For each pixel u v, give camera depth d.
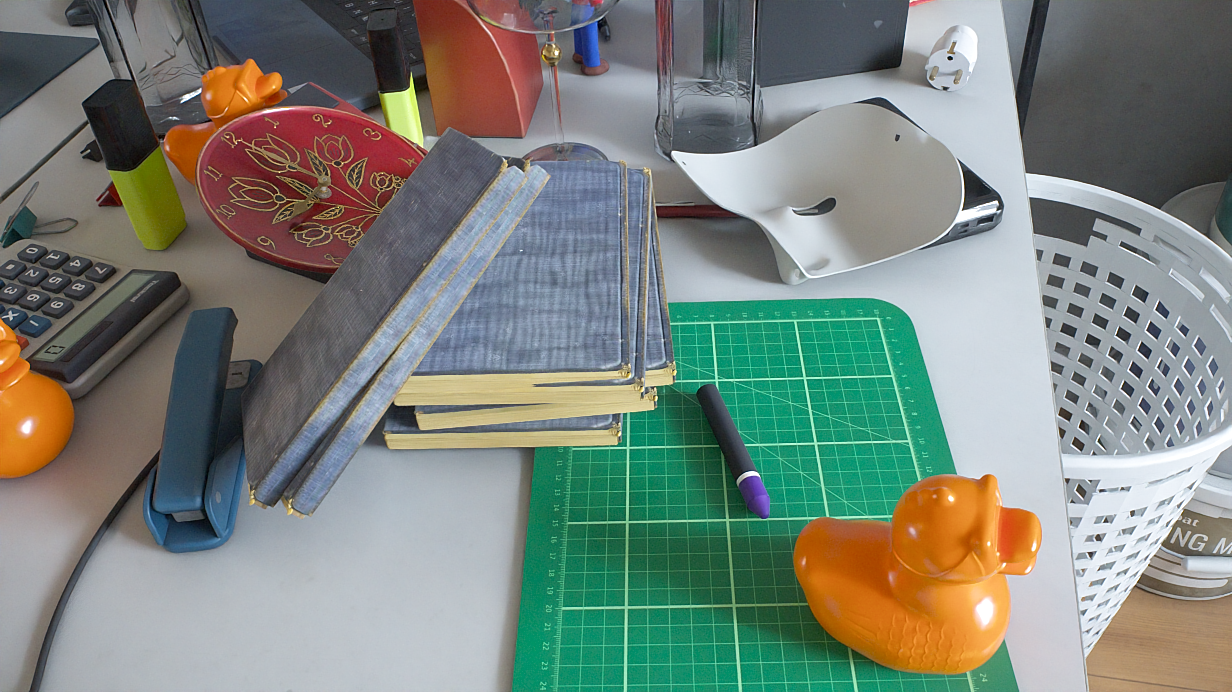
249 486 0.482
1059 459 0.542
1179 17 1.159
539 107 0.839
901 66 0.867
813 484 0.532
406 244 0.504
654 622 0.476
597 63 0.867
